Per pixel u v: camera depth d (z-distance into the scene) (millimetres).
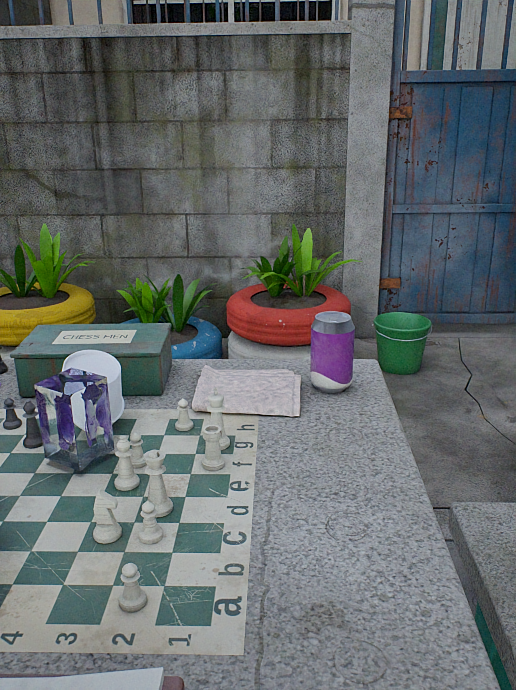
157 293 2866
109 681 415
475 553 1071
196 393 939
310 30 2769
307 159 2964
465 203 3064
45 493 739
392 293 3241
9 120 2941
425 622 552
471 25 4114
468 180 3026
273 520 687
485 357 3000
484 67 4199
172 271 3172
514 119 2925
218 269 3162
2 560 632
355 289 3171
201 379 974
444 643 530
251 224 3078
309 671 506
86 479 766
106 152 2979
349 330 946
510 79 2855
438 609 565
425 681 496
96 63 2845
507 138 2955
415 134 2960
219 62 2829
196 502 719
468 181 3028
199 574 610
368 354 3052
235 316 2732
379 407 935
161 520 689
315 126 2912
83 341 993
